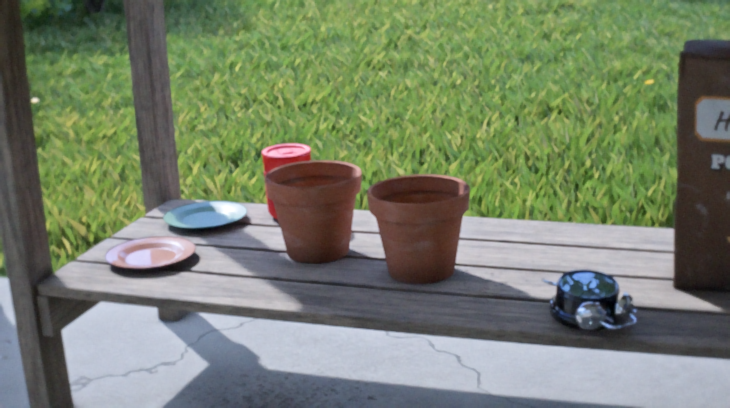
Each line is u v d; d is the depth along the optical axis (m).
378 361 2.139
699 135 1.656
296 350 2.200
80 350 2.236
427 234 1.774
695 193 1.684
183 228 2.122
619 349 1.588
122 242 2.064
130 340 2.273
